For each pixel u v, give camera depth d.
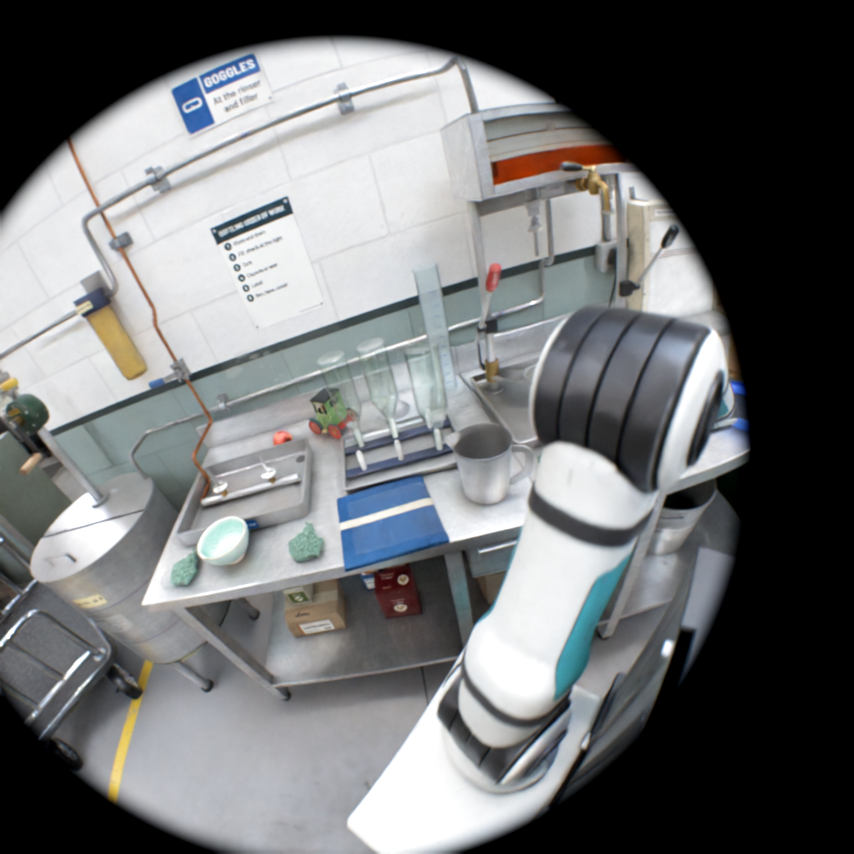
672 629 0.220
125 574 1.088
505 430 0.741
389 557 0.748
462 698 0.333
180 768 1.274
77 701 1.346
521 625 0.260
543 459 0.233
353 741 1.205
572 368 0.195
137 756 1.347
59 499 2.815
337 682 1.394
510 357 1.212
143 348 1.211
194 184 0.928
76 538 1.142
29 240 0.971
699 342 0.153
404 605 1.291
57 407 1.335
